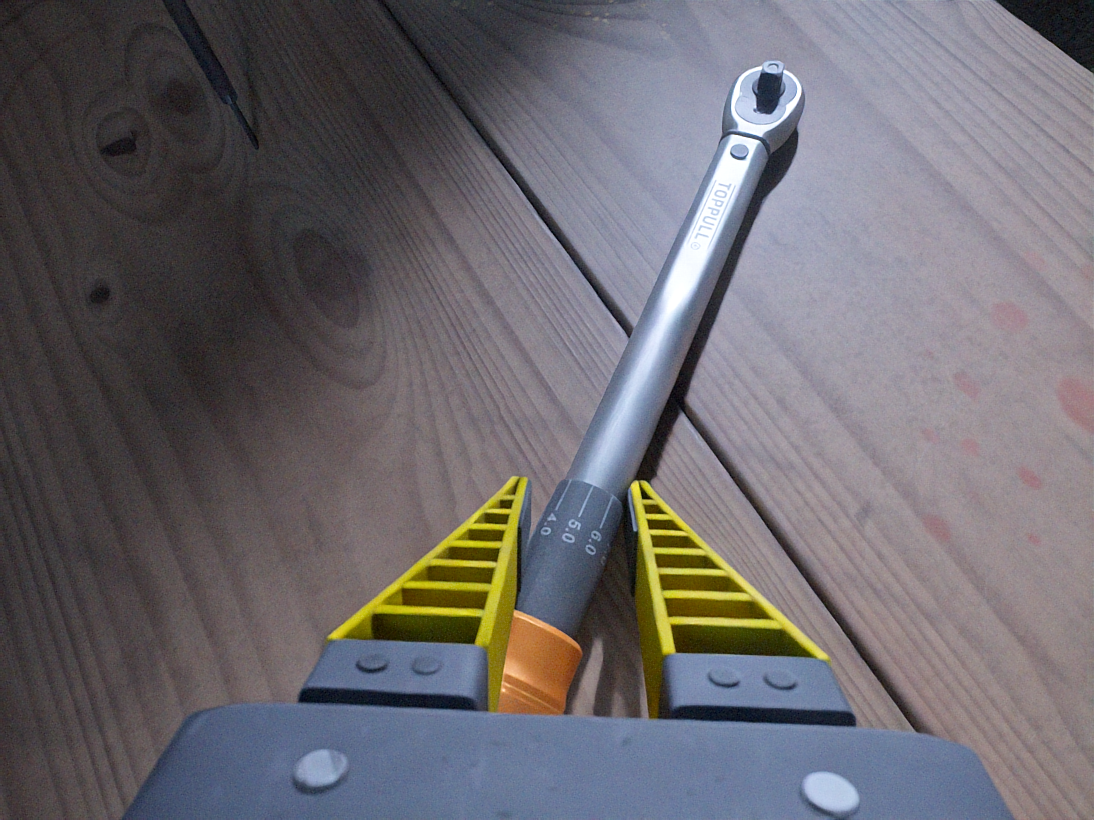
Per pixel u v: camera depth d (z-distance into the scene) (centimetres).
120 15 31.6
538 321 23.0
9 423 23.2
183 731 9.1
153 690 19.3
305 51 29.4
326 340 23.4
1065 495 19.2
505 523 17.0
